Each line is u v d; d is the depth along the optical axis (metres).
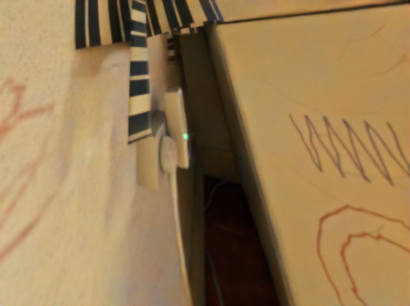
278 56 0.312
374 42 0.264
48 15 0.134
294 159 0.251
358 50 0.268
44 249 0.097
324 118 0.254
